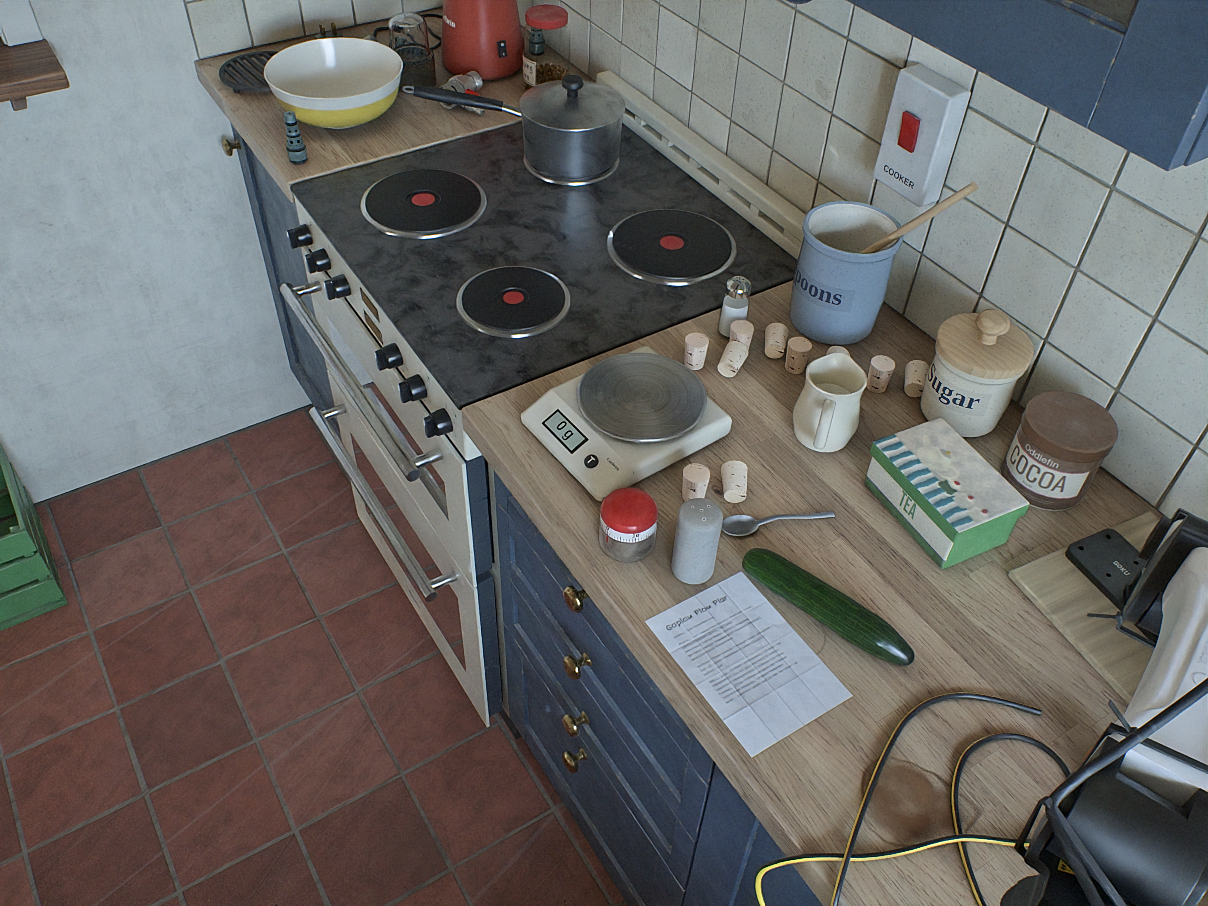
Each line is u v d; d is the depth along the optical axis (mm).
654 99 1749
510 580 1510
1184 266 1049
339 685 2027
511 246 1523
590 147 1607
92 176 1948
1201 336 1057
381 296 1429
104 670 2037
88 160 1926
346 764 1910
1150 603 754
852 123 1370
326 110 1664
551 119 1586
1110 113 738
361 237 1528
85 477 2363
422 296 1432
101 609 2136
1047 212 1161
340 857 1788
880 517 1165
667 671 1015
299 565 2232
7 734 1932
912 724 981
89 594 2162
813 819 912
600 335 1383
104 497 2352
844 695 1001
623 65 1792
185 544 2264
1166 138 710
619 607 1067
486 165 1683
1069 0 738
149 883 1747
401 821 1837
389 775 1897
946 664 1030
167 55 1885
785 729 973
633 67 1767
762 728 973
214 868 1769
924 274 1360
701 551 1049
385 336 1472
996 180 1206
